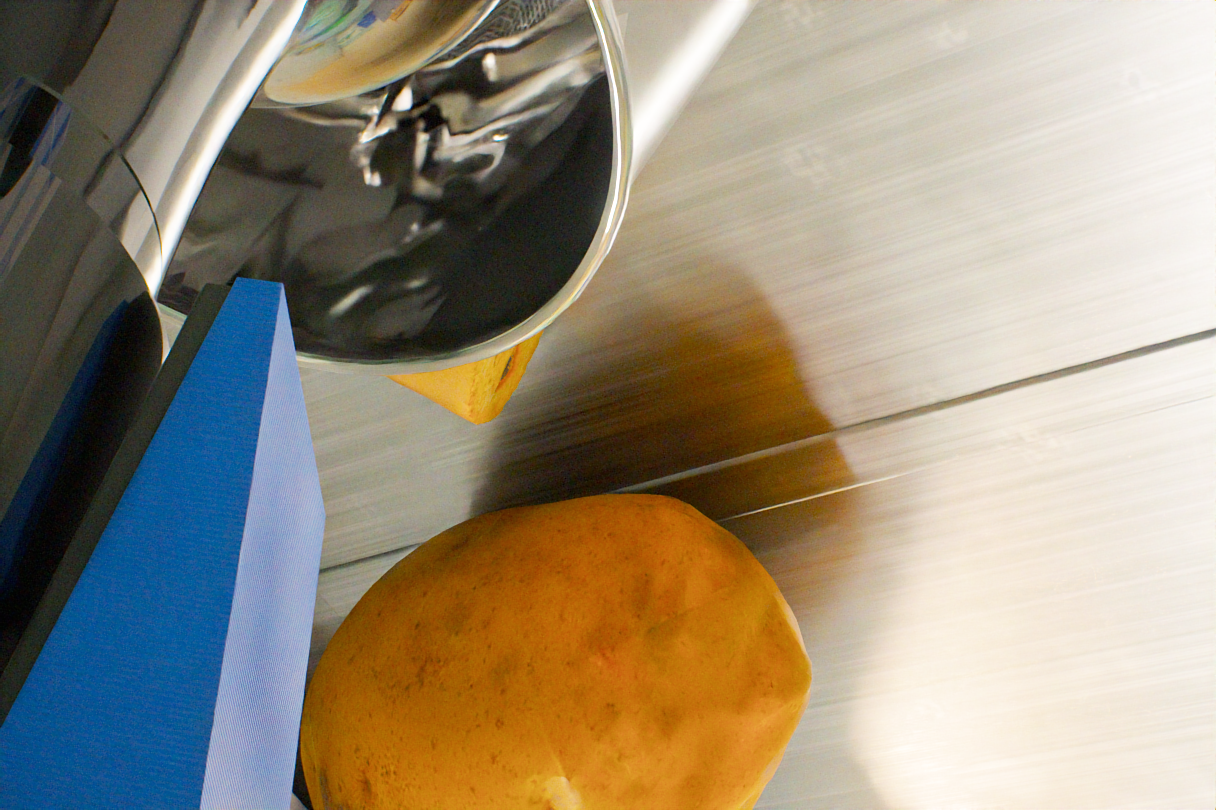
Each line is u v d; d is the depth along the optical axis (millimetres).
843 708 639
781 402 588
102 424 176
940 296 553
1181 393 542
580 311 595
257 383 178
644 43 354
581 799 577
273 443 179
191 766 159
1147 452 556
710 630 580
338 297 407
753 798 614
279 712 179
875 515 597
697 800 591
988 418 566
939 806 646
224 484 172
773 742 596
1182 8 491
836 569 612
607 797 578
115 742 160
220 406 176
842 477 592
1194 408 545
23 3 190
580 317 596
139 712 161
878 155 538
